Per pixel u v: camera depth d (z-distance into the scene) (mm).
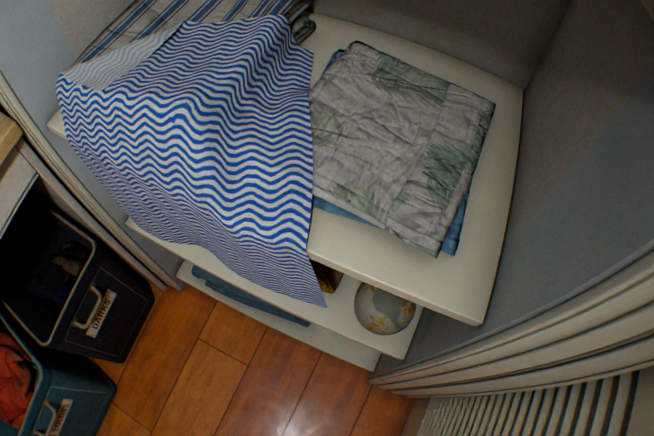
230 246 459
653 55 149
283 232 382
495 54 493
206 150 372
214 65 400
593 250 193
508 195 420
